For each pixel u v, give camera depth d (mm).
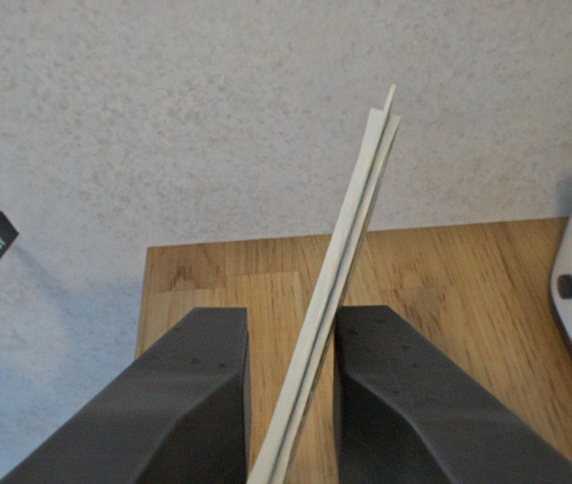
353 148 404
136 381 95
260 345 381
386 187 425
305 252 435
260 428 342
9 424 558
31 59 352
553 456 80
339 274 104
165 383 95
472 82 381
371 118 110
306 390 99
